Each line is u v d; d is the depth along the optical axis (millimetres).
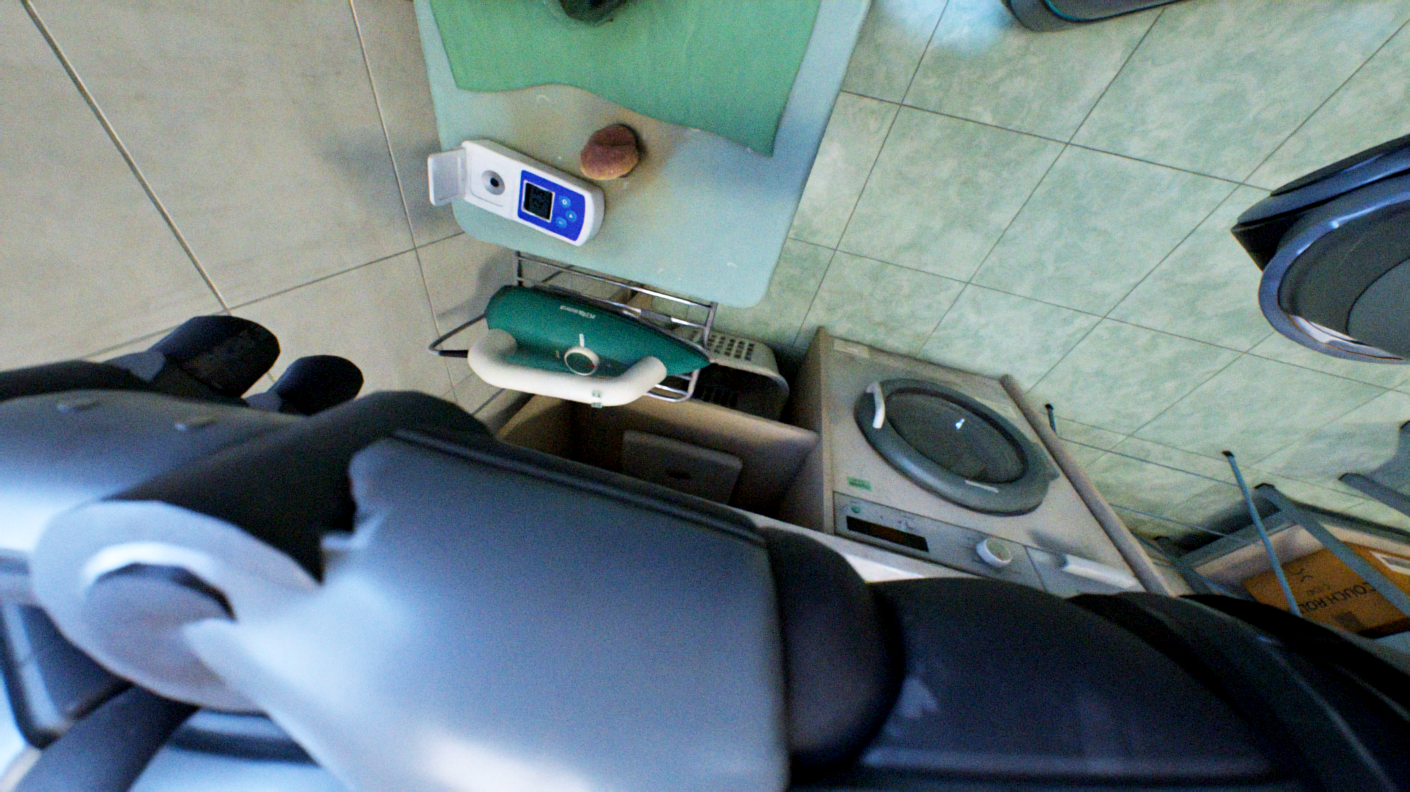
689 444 994
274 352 85
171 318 294
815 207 1140
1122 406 1320
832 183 1094
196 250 295
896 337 1334
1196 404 1265
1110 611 55
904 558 638
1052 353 1259
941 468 845
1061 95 895
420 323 520
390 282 458
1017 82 897
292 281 362
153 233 271
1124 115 895
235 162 299
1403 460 1241
